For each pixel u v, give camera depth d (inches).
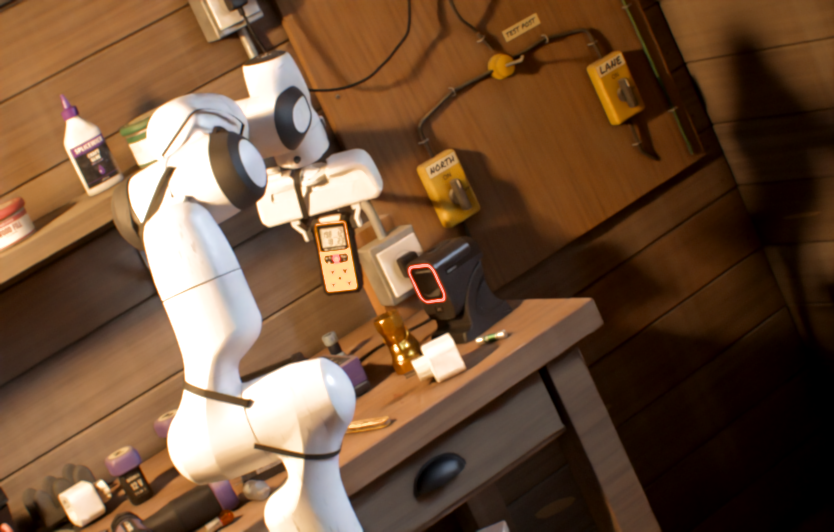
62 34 134.37
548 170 152.95
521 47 152.07
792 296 164.57
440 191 146.71
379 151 145.61
